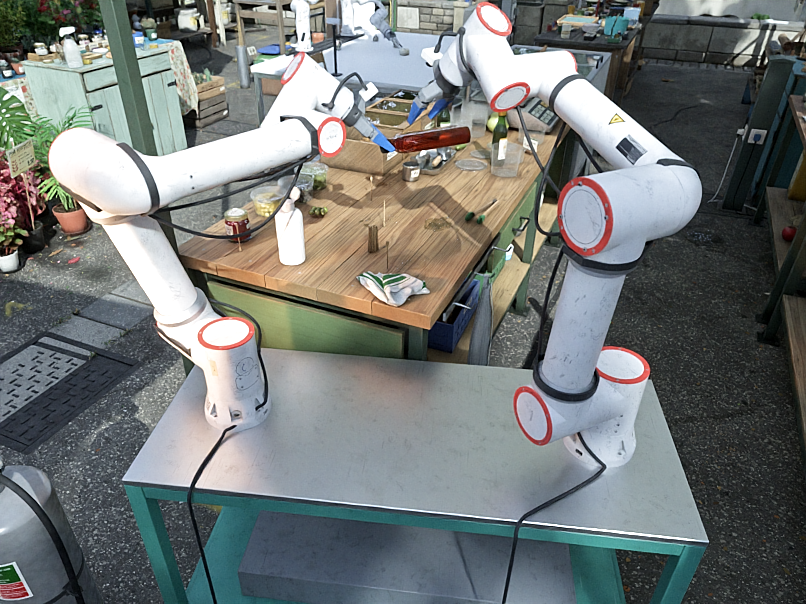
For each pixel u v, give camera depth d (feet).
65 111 12.706
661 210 2.932
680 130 18.381
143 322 9.711
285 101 4.189
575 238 3.069
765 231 12.661
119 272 11.019
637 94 21.896
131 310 9.999
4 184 10.962
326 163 7.546
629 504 3.898
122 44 4.535
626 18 16.711
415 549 5.115
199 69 24.572
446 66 4.038
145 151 4.976
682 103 20.925
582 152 12.131
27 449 7.439
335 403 4.661
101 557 6.222
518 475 4.087
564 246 3.151
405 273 5.389
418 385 4.845
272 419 4.510
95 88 12.370
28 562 4.390
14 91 12.671
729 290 10.691
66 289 10.517
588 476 4.086
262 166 3.768
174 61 16.397
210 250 5.714
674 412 8.087
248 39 30.124
